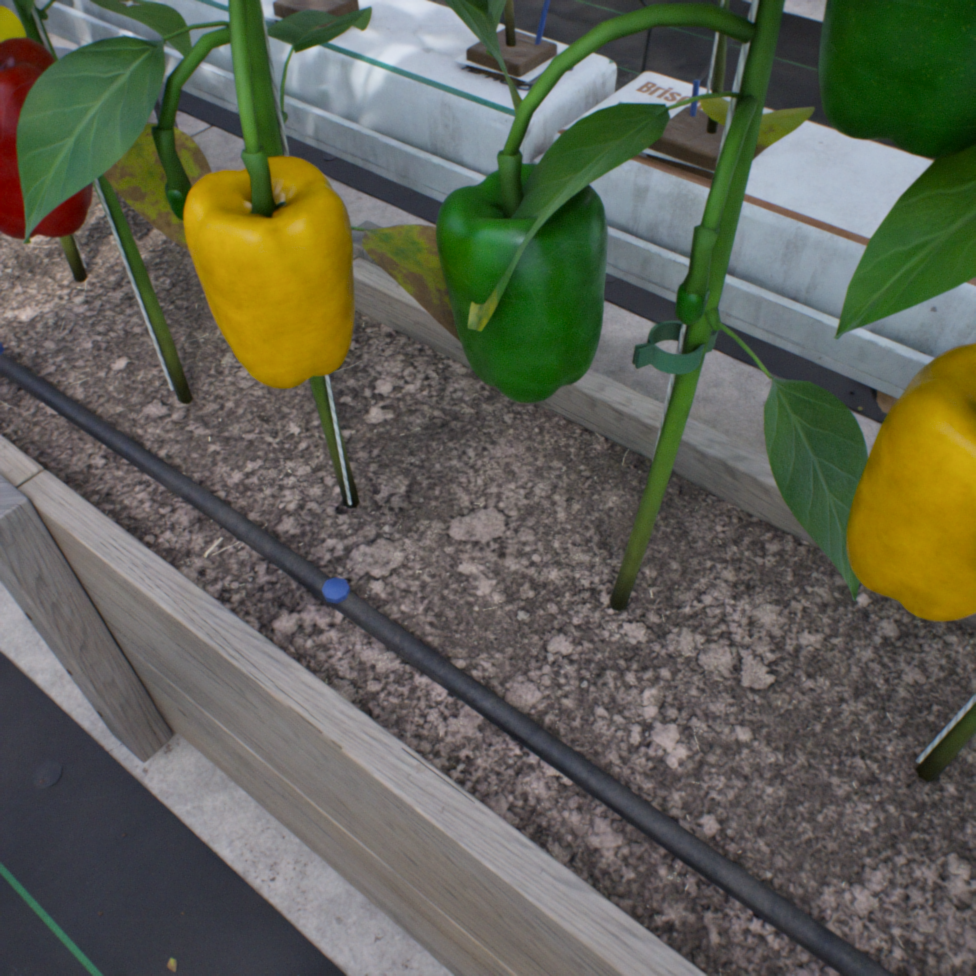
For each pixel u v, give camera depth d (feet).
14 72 1.384
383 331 2.582
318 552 2.047
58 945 2.470
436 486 2.178
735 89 1.099
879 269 0.866
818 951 1.457
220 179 1.178
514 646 1.886
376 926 2.515
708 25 1.026
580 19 6.697
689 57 6.266
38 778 2.780
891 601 1.965
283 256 1.127
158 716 2.762
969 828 1.627
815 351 2.675
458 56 3.281
